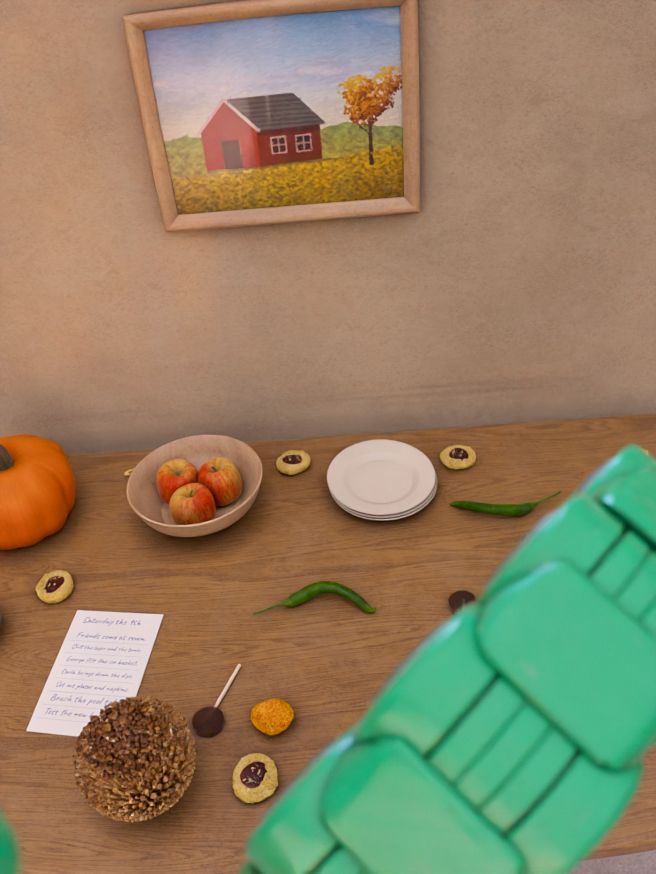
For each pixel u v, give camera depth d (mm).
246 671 1141
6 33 1094
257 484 1329
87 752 966
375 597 1226
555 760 324
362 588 1241
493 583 375
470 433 1510
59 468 1348
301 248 1331
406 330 1437
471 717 331
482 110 1196
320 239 1322
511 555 383
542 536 367
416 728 335
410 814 333
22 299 1377
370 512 1326
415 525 1336
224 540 1341
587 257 1356
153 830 972
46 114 1179
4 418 1539
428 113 1198
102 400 1518
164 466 1370
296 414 1551
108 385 1497
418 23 1115
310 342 1448
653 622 350
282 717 1051
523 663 339
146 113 1160
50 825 980
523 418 1572
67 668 1164
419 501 1341
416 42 1108
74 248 1320
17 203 1267
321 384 1508
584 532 368
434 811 329
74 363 1464
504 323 1434
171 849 952
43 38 1105
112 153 1222
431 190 1274
